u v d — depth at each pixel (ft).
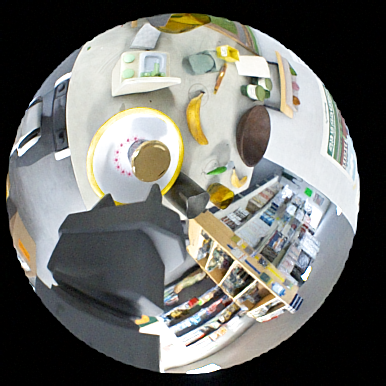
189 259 8.882
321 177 1.200
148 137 0.988
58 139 1.626
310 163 1.329
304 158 1.401
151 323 6.404
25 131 0.389
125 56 0.368
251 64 0.846
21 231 1.439
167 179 1.141
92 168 0.731
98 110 0.685
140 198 1.080
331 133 0.777
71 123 0.604
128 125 0.806
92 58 0.382
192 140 1.261
